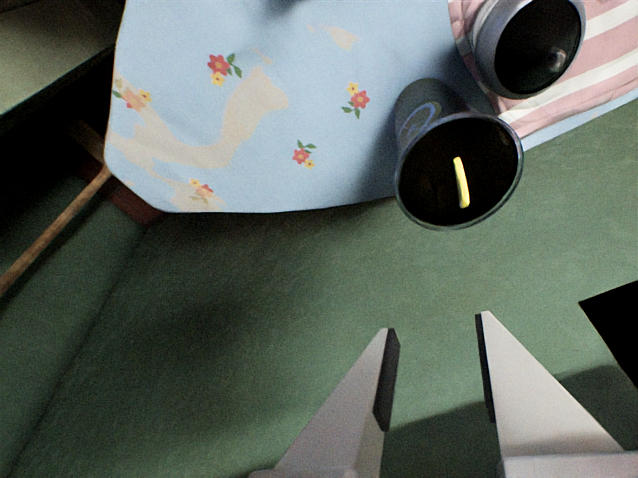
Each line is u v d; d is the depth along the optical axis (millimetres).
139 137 360
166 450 620
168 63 318
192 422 632
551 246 509
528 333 448
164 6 290
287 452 83
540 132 399
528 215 563
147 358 831
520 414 72
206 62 320
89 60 724
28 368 916
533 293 478
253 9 297
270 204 430
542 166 613
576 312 436
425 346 506
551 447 64
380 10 306
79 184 1244
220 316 795
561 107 380
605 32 334
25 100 560
